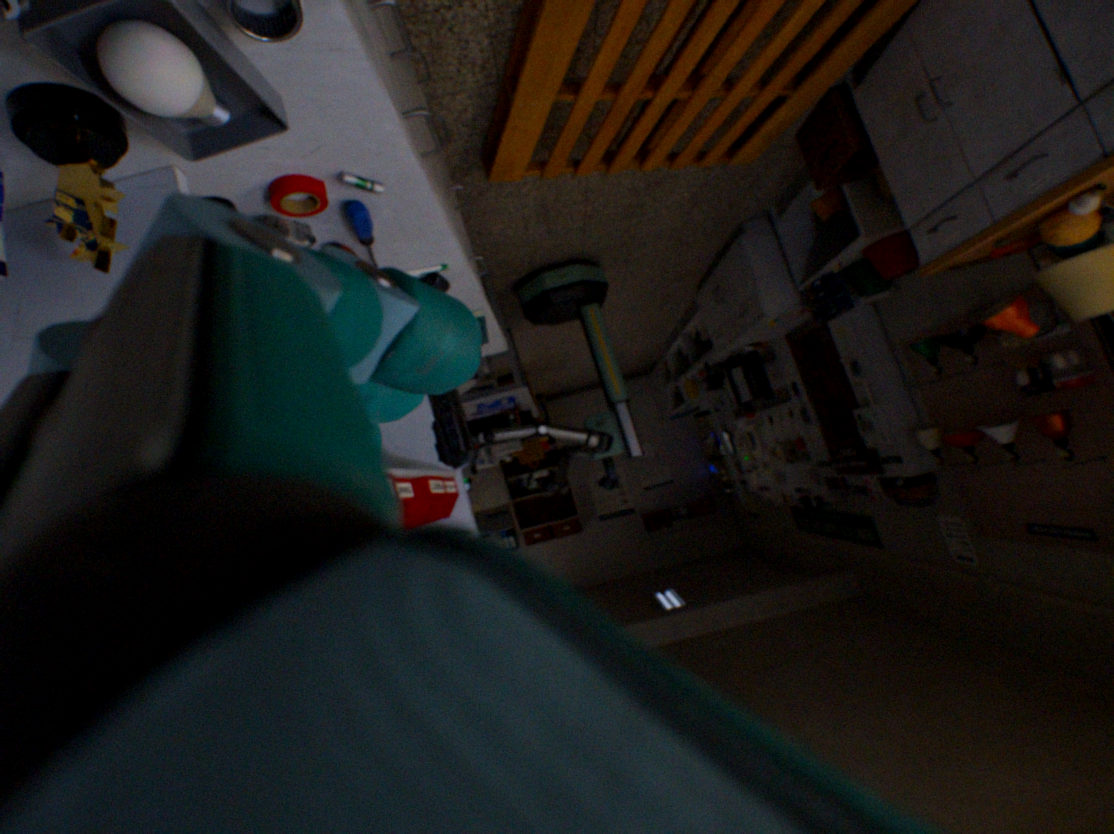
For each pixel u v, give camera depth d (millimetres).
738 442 5768
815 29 1686
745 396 4344
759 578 5732
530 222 2644
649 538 7570
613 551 7554
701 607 4512
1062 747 2144
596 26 1582
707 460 7651
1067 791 1923
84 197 437
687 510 7324
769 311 3240
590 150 1998
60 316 523
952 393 2791
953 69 1631
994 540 2832
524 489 7745
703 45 1617
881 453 3297
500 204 2412
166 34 381
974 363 2441
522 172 2026
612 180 2452
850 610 4167
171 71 382
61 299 525
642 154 2225
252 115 490
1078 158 1373
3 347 523
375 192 641
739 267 3398
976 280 2460
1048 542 2482
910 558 3636
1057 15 1317
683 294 4537
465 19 1451
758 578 5742
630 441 3186
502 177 2026
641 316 4889
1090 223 1485
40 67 408
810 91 1982
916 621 3661
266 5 405
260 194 613
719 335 4034
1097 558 2281
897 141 1927
